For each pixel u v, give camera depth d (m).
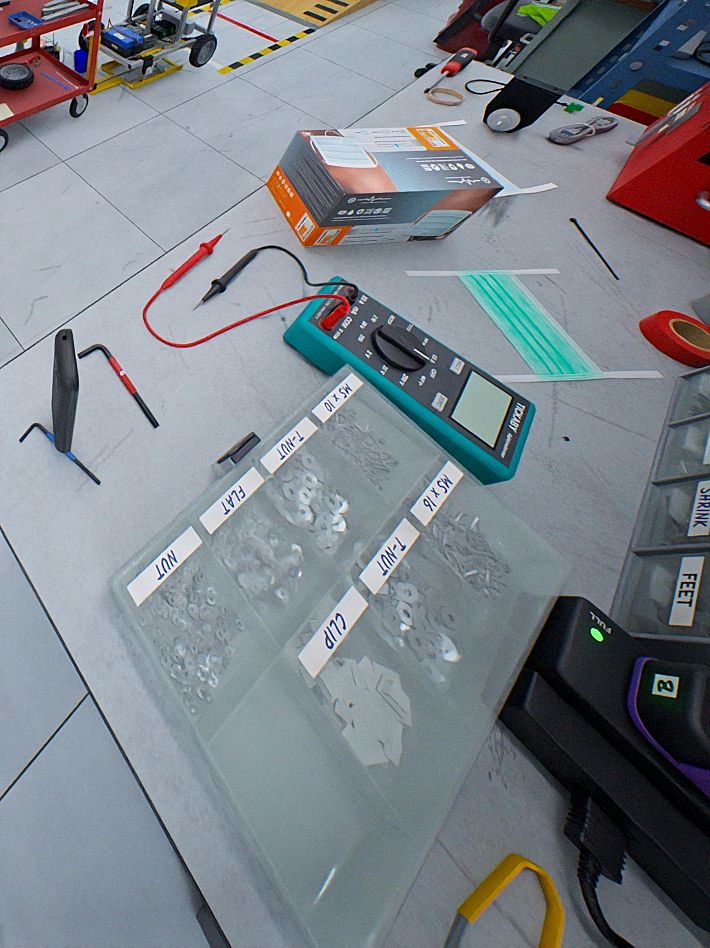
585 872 0.228
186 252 0.520
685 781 0.229
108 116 2.015
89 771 0.733
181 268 0.490
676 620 0.277
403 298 0.487
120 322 0.454
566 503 0.357
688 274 0.524
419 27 2.803
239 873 0.234
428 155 0.509
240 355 0.434
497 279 0.506
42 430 0.378
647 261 0.536
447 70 0.820
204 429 0.386
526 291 0.498
